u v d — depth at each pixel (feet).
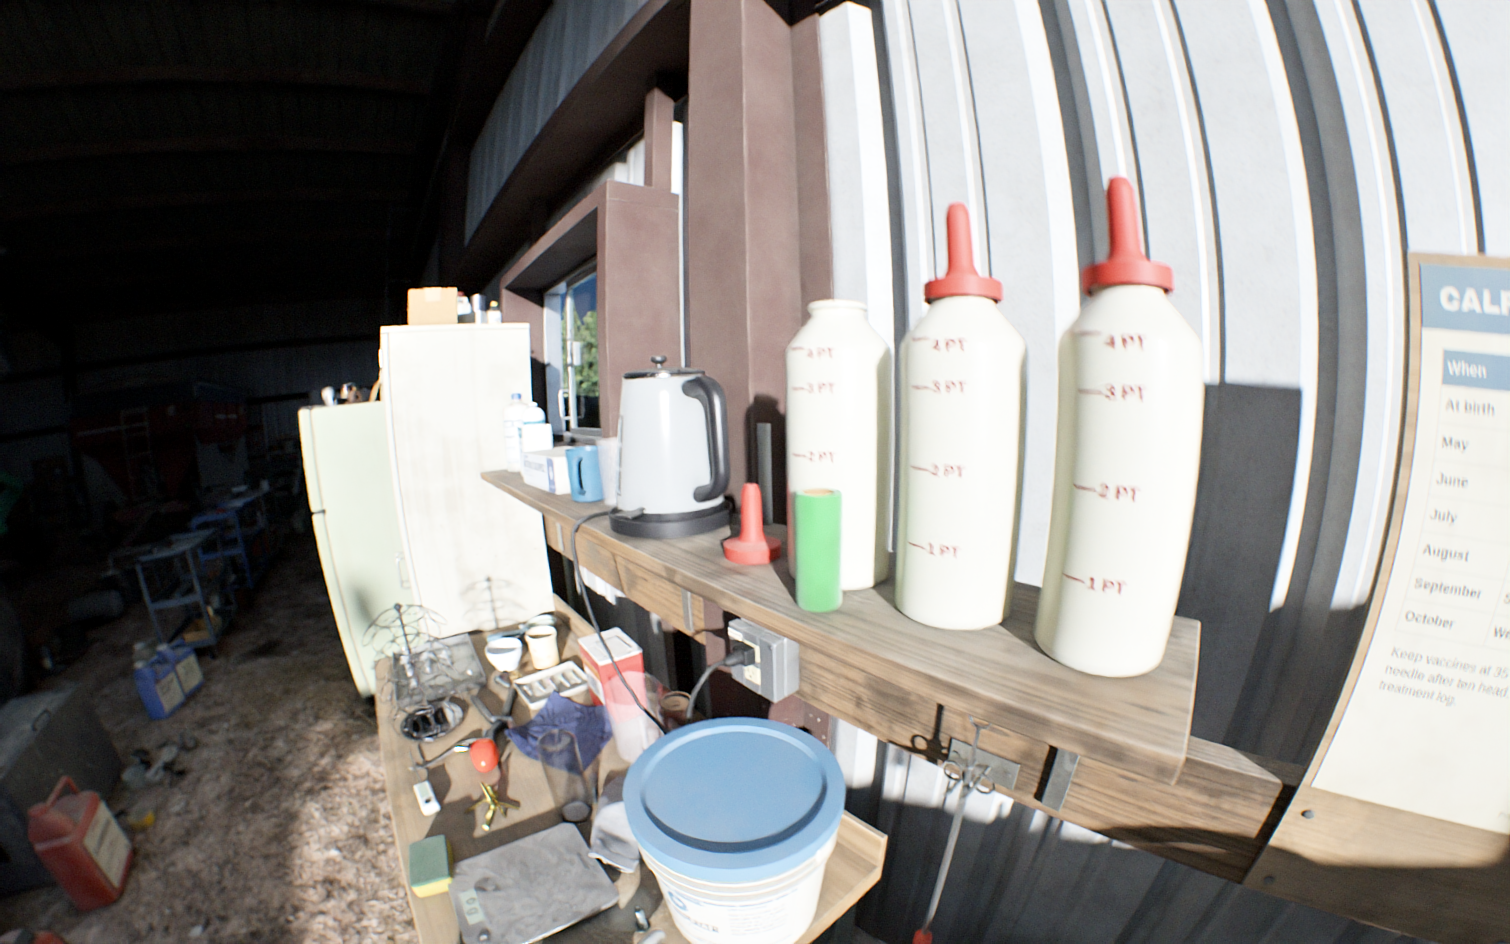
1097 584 0.888
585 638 3.409
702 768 1.802
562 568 6.574
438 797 2.285
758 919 1.434
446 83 11.834
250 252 21.749
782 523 2.943
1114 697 0.823
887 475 1.485
